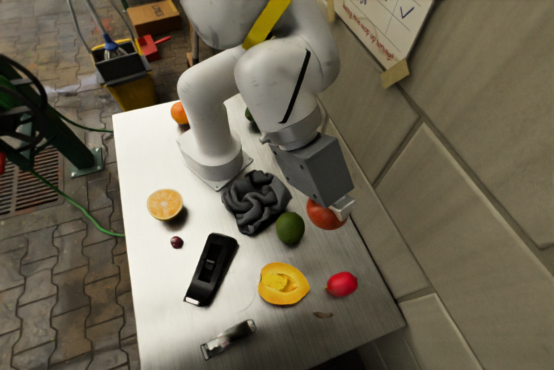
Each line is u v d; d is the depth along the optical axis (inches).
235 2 10.95
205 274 23.06
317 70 12.12
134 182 27.34
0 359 48.09
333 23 19.90
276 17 11.62
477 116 11.77
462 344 16.80
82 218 60.92
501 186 11.67
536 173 10.29
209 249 22.79
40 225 59.76
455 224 14.60
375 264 24.65
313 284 23.17
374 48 16.12
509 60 10.05
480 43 10.81
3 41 89.12
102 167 67.03
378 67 16.88
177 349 20.57
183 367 20.03
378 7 14.88
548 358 12.02
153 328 21.19
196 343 20.79
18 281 54.15
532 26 9.18
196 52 62.57
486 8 10.29
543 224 10.58
